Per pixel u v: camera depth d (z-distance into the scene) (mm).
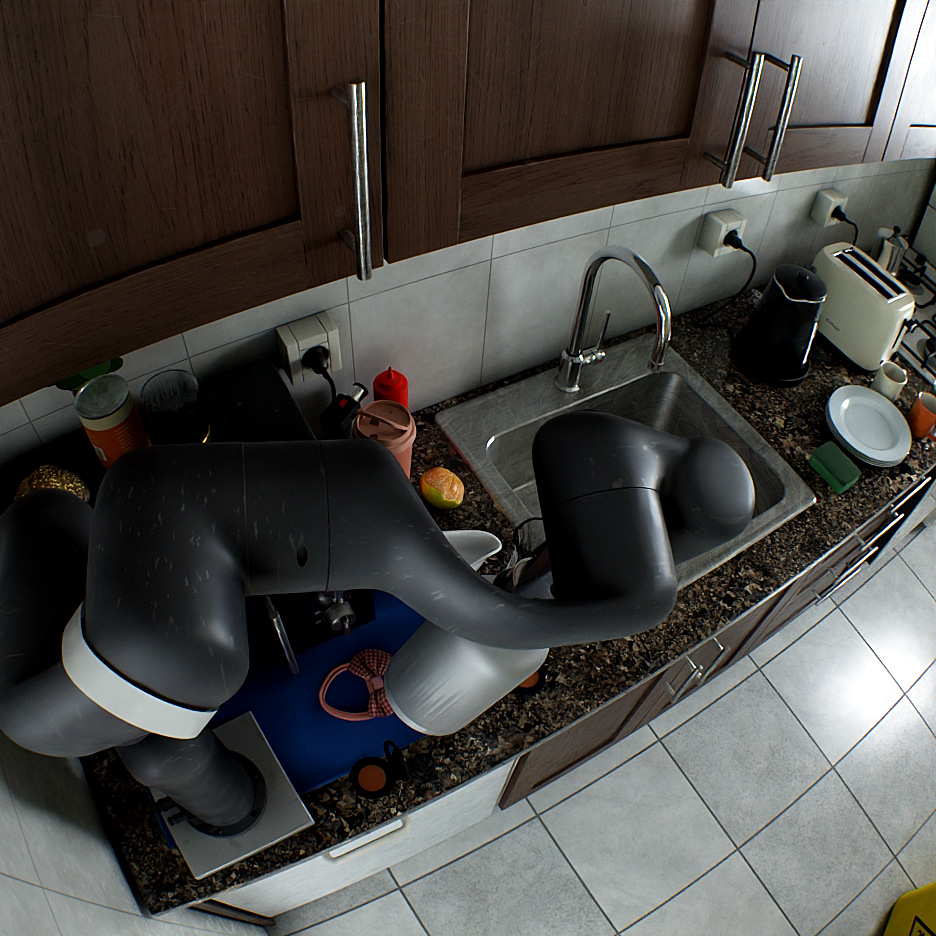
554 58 538
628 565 395
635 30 548
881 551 1770
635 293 1398
